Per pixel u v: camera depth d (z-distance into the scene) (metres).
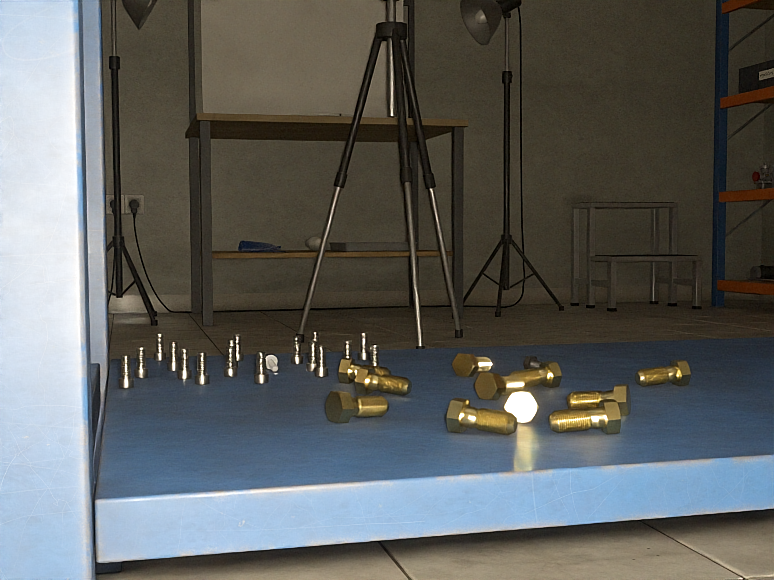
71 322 0.435
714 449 0.562
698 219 4.880
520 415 0.641
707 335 3.217
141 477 0.503
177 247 4.282
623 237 4.788
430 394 0.761
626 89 4.746
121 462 0.536
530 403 0.641
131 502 0.465
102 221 0.954
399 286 4.532
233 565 0.990
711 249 4.907
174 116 4.246
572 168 4.703
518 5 4.157
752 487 0.546
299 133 4.053
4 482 0.432
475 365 0.846
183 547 0.472
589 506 0.522
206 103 4.199
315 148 4.401
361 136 4.187
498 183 4.618
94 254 0.954
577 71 4.680
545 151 4.665
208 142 3.605
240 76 4.246
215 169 4.301
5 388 0.430
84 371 0.438
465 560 1.002
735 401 0.723
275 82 4.284
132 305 4.246
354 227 4.465
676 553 1.021
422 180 4.528
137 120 4.210
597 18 4.689
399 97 2.838
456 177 3.840
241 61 4.244
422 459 0.540
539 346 1.085
